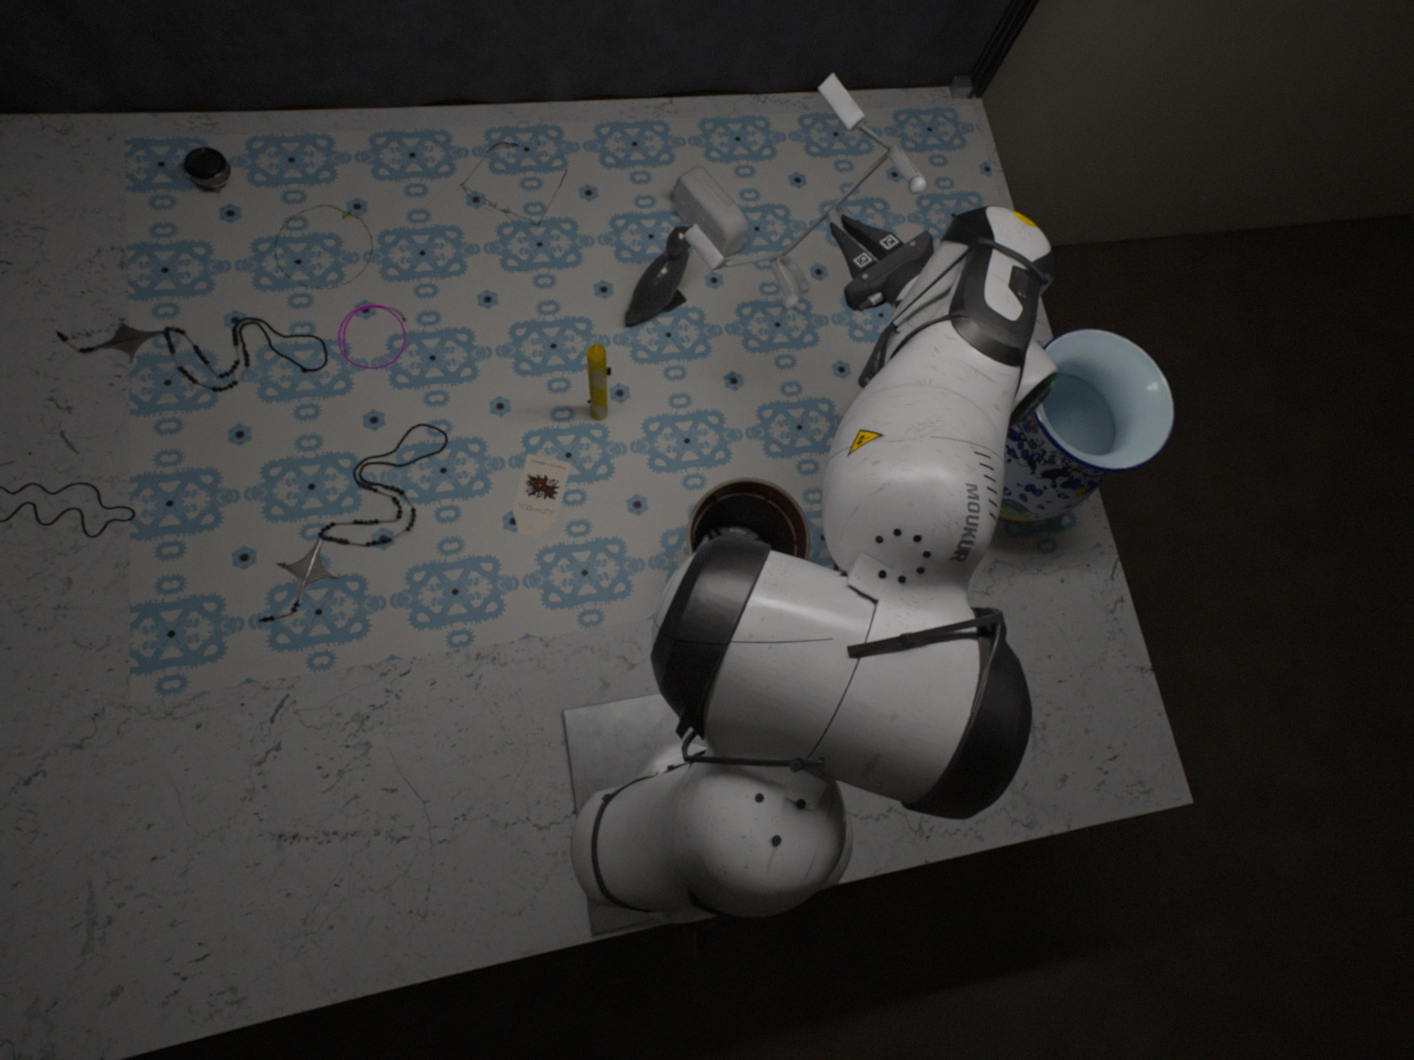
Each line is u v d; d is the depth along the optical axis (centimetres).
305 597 100.4
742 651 37.8
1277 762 199.8
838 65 128.4
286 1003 89.3
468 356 111.7
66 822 90.8
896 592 39.4
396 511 104.8
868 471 39.1
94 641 95.9
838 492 40.3
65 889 89.2
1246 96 178.9
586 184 121.6
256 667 97.5
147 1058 152.2
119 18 101.2
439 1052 158.7
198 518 101.0
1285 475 222.2
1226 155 200.7
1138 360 92.5
